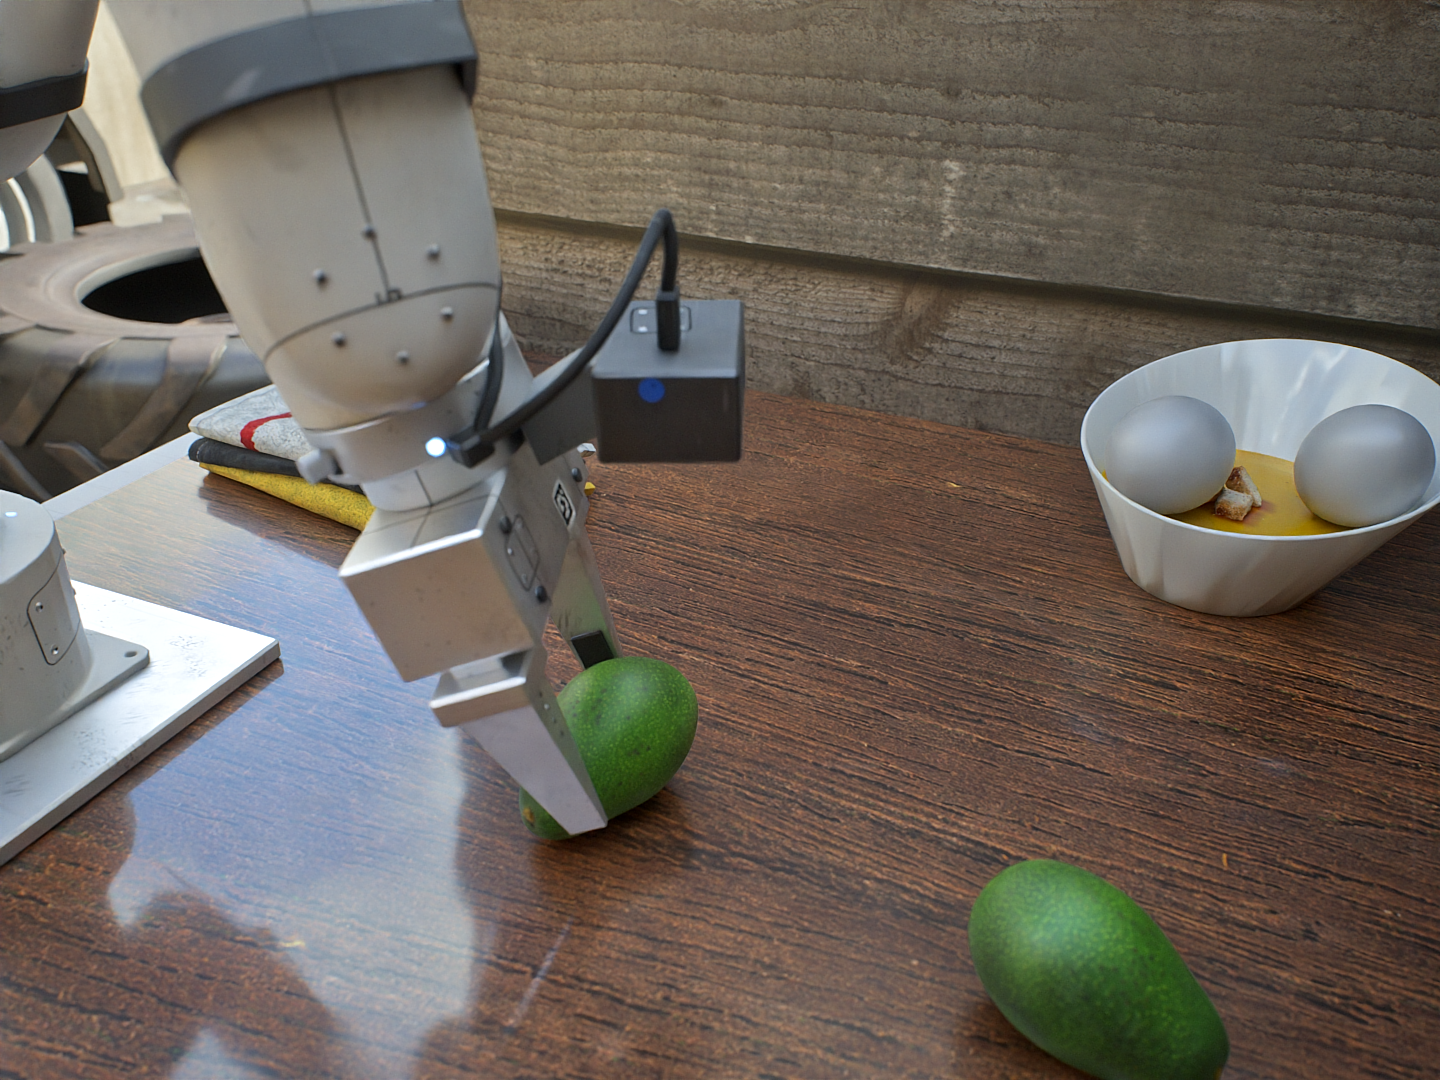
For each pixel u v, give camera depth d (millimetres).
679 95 830
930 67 758
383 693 555
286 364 314
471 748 521
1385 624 634
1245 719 556
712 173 847
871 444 826
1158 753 532
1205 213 734
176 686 537
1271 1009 409
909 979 416
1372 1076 386
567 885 451
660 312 365
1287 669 594
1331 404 702
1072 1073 384
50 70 477
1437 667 599
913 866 465
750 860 465
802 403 890
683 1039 391
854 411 879
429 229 304
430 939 425
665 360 365
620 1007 402
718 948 426
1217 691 575
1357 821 495
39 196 2744
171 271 2852
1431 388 658
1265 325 750
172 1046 383
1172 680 582
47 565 496
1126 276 769
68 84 485
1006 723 548
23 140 482
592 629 500
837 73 782
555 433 393
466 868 457
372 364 311
